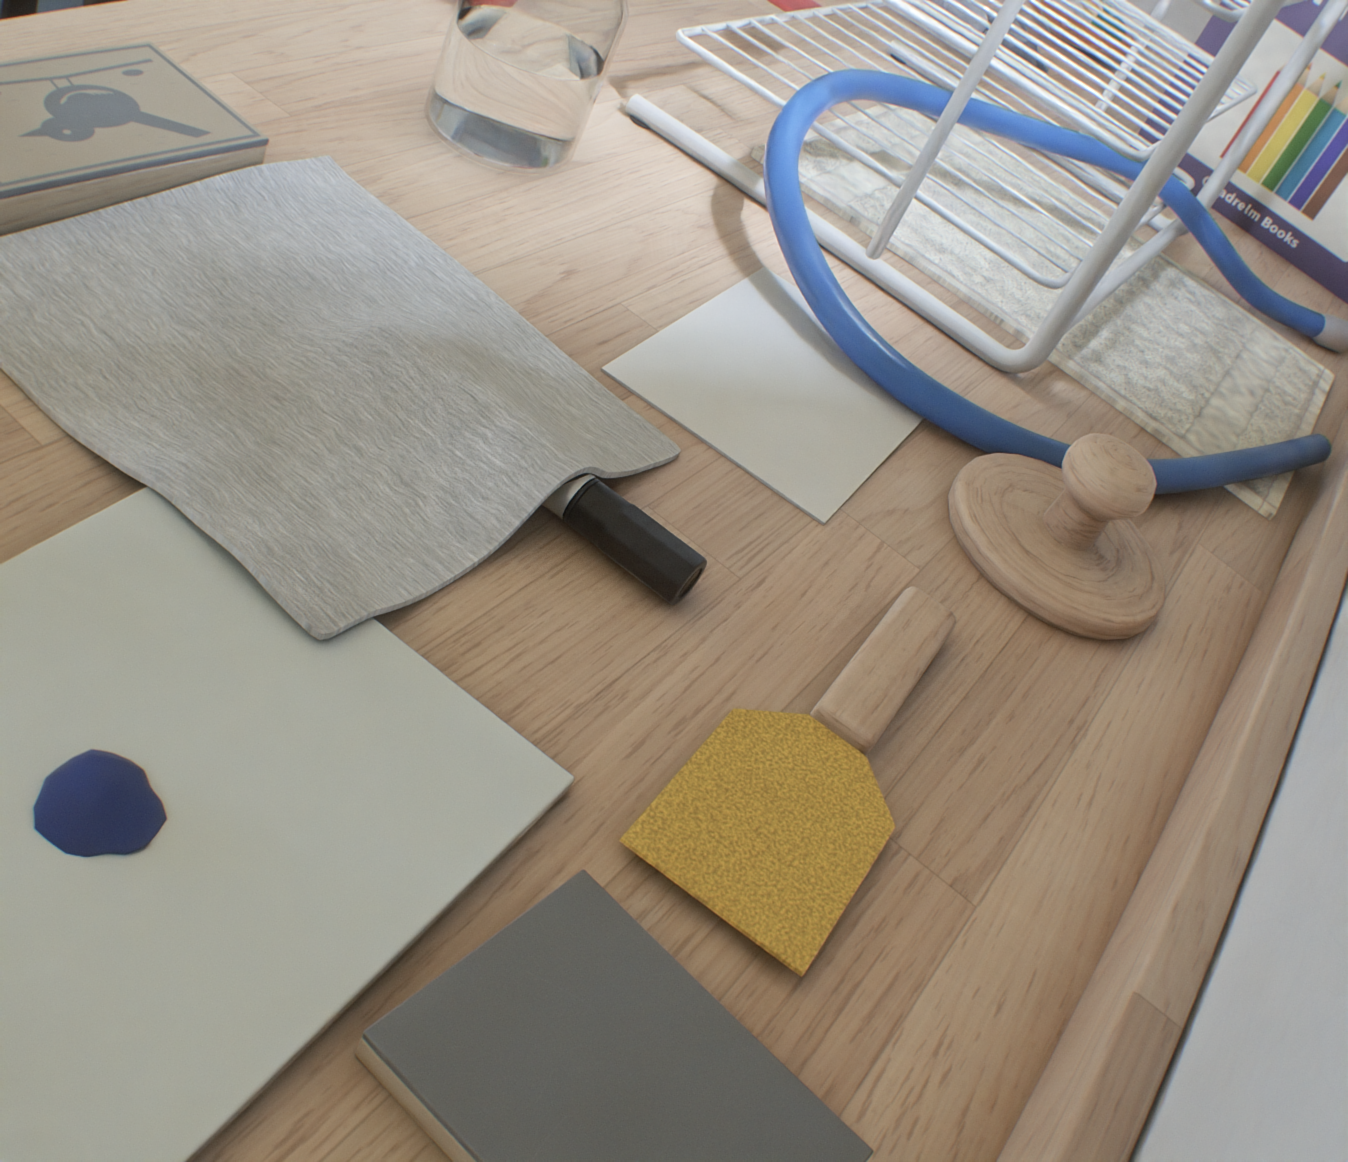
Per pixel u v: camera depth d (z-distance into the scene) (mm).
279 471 413
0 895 280
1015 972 385
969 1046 360
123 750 319
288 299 476
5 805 296
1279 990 303
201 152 493
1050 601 508
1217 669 541
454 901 329
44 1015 266
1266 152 962
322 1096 285
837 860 382
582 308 550
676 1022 318
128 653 339
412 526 419
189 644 349
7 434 384
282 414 432
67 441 392
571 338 531
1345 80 909
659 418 515
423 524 421
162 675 339
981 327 681
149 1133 258
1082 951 401
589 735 390
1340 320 865
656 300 576
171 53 578
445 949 323
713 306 588
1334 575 554
